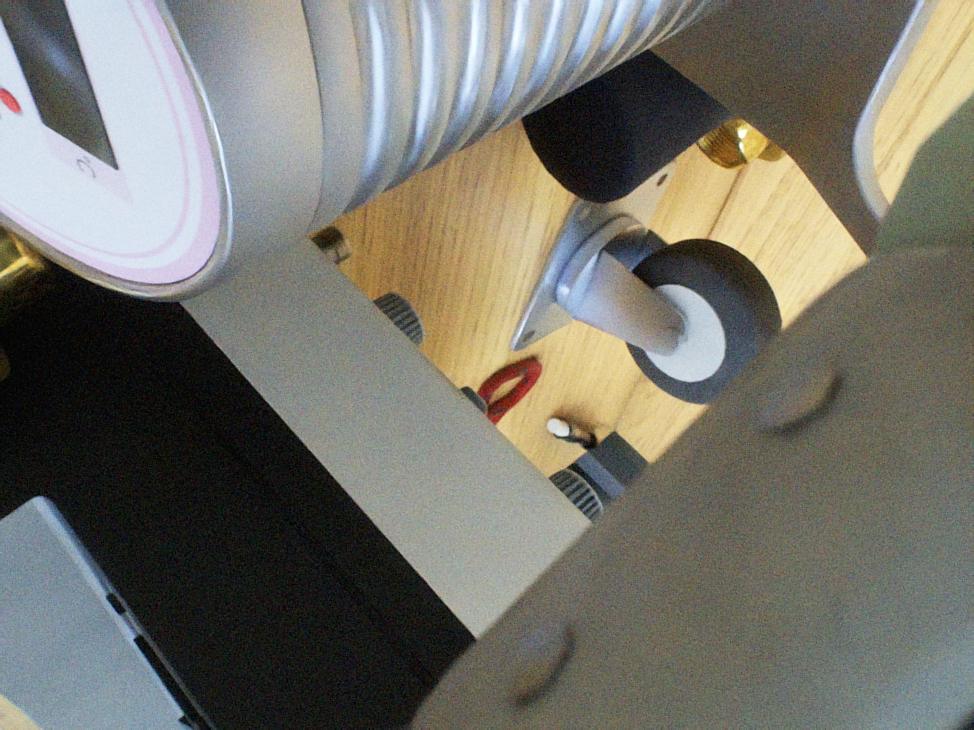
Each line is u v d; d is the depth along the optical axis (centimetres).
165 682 21.2
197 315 21.2
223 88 9.8
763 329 42.2
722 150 44.0
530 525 19.2
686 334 43.8
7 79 12.3
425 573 18.5
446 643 17.9
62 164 13.1
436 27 11.2
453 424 20.3
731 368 43.2
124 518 18.9
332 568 18.6
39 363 20.5
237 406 20.2
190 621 18.0
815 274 55.1
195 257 12.7
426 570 18.5
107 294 21.5
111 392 20.2
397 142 12.3
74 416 20.0
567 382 60.2
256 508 19.1
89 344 20.8
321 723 17.1
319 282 22.0
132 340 20.9
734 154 43.7
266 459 19.6
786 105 19.1
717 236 59.3
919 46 44.4
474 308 43.1
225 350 20.8
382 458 19.7
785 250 55.9
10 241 17.5
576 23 13.0
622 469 80.3
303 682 17.5
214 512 19.0
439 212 35.3
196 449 19.7
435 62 11.7
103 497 19.1
